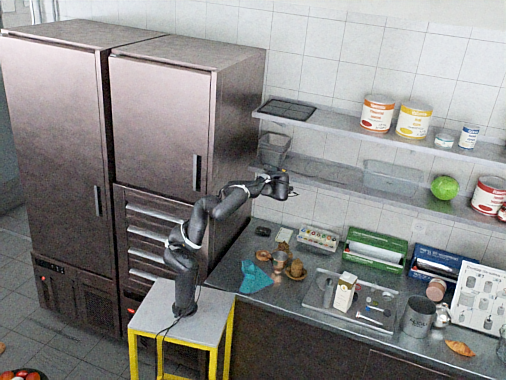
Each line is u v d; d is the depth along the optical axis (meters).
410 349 2.084
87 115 2.316
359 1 2.244
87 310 3.179
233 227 2.705
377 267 2.612
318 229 2.796
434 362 2.048
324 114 2.465
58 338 3.100
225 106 2.140
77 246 2.765
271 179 2.093
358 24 2.288
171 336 2.024
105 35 2.458
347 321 2.209
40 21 2.954
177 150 2.201
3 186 4.282
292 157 2.706
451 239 2.573
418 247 2.594
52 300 3.091
